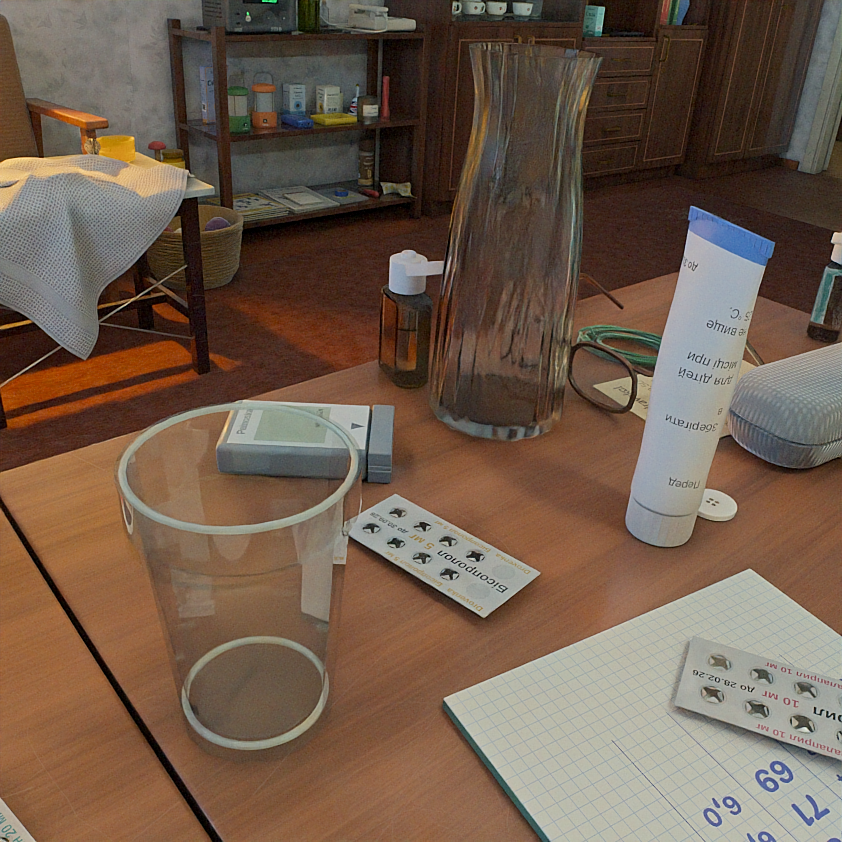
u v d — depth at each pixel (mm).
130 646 319
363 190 3522
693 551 391
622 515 413
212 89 3046
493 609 340
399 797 268
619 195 4147
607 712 297
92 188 1780
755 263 318
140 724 291
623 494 430
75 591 344
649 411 376
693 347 344
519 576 359
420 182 3514
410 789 271
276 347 2353
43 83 2756
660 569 378
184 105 3063
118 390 2082
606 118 4005
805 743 281
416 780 274
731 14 4151
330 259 3044
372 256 3098
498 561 368
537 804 262
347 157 3676
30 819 252
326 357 2312
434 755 283
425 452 456
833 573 381
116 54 2868
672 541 390
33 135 2580
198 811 262
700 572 377
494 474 440
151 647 319
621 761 278
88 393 2061
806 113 4895
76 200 1755
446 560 367
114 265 1873
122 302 2154
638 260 3232
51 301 1801
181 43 2958
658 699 303
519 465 450
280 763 277
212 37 2710
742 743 287
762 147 4799
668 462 370
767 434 448
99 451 440
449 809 265
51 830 250
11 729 281
